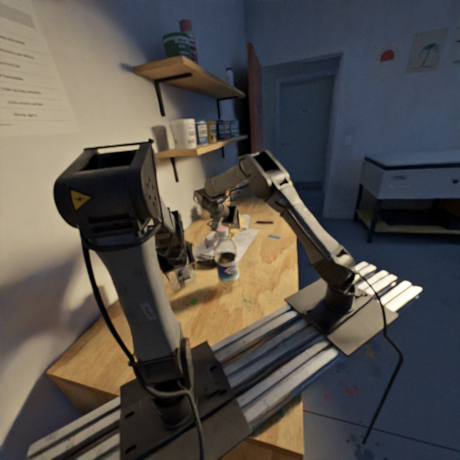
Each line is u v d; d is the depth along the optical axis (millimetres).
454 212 2439
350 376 1207
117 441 333
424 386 1128
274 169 540
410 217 2454
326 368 422
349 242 2488
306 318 495
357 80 2350
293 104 3763
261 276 725
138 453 306
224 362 453
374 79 2308
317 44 2301
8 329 435
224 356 441
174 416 319
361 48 2224
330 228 2852
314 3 2164
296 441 342
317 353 431
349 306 484
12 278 439
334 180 2889
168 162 985
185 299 660
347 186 2881
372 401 1092
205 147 905
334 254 457
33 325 478
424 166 1950
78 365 497
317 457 930
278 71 3540
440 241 2323
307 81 3560
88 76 587
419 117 2354
